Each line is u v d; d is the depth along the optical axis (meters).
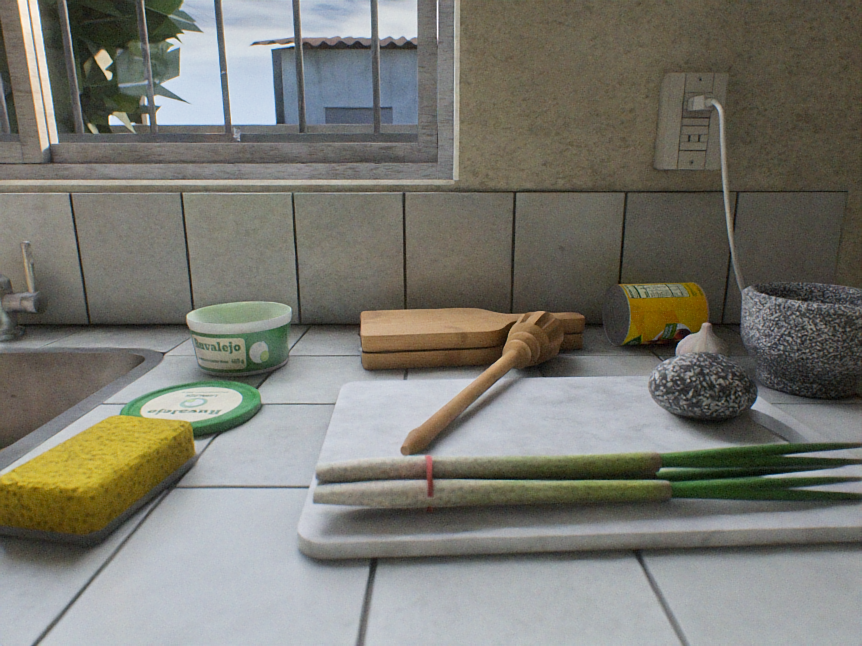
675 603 0.285
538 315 0.636
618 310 0.711
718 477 0.369
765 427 0.487
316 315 0.819
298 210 0.784
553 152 0.776
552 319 0.648
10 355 0.695
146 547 0.329
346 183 0.788
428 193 0.778
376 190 0.789
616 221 0.787
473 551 0.321
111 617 0.277
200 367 0.624
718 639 0.263
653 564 0.314
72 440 0.386
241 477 0.407
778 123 0.767
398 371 0.629
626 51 0.747
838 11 0.735
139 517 0.359
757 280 0.806
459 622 0.274
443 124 0.816
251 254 0.798
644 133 0.771
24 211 0.784
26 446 0.450
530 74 0.753
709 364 0.455
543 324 0.632
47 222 0.788
